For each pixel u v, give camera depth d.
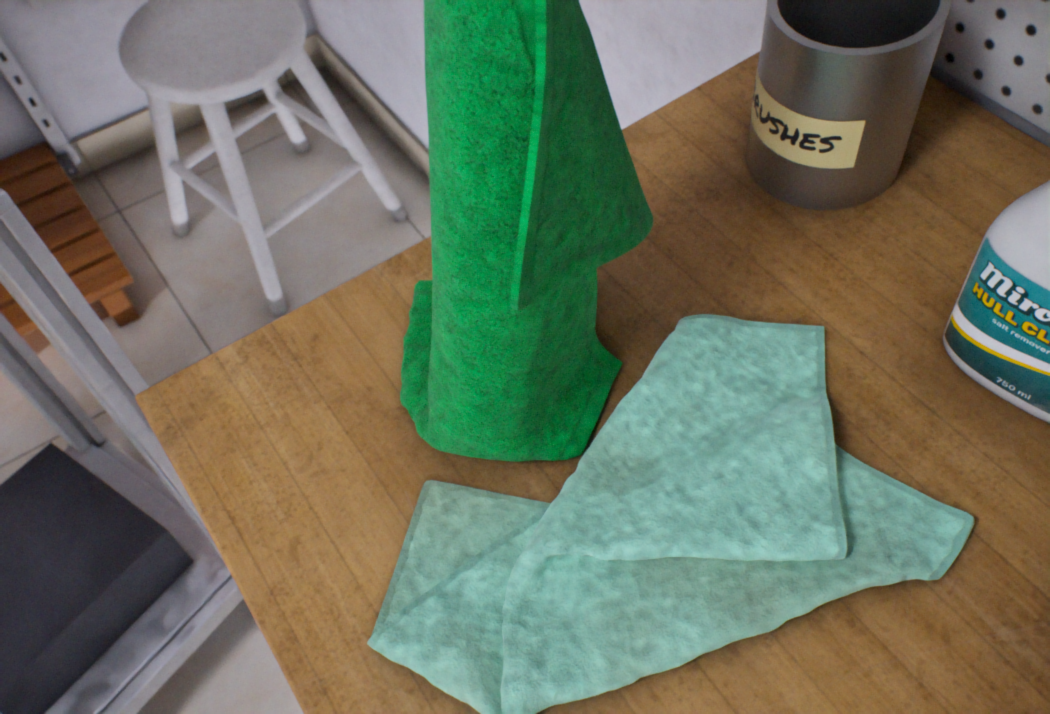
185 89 1.582
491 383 0.551
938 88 0.777
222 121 1.640
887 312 0.661
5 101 1.984
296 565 0.595
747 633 0.534
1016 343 0.576
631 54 1.160
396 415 0.650
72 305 0.972
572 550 0.552
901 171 0.732
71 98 2.047
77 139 2.103
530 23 0.414
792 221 0.715
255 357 0.688
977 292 0.581
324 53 2.250
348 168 1.865
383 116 2.110
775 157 0.704
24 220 0.893
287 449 0.642
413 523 0.600
